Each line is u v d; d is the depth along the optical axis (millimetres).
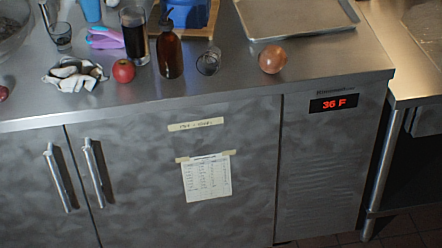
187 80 1510
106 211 1743
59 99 1473
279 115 1581
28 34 1679
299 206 1910
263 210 1873
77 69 1544
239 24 1681
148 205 1757
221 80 1506
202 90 1481
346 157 1773
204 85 1494
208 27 1651
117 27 1689
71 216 1732
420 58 1732
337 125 1667
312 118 1629
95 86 1505
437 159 2207
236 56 1575
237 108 1536
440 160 2203
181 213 1812
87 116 1457
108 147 1556
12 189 1607
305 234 2035
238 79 1507
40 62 1584
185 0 1615
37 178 1594
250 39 1589
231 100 1501
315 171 1796
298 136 1672
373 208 2032
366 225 2110
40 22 1720
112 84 1509
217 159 1663
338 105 1608
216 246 1972
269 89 1497
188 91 1480
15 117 1431
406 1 1949
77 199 1683
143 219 1801
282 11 1715
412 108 1711
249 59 1564
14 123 1432
